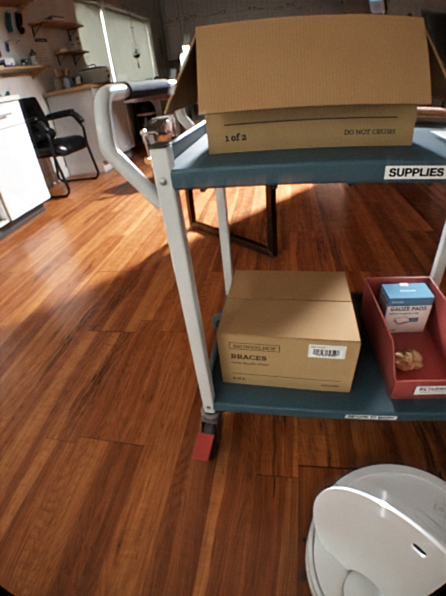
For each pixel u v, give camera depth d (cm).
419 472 59.0
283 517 61.9
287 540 58.1
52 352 110.9
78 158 343.9
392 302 74.3
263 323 65.2
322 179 38.0
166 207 43.3
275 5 562.1
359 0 556.0
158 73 611.5
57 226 219.5
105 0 398.0
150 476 71.9
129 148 386.3
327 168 37.1
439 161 34.5
